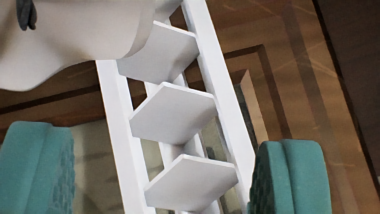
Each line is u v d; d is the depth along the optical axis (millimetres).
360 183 269
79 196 281
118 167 221
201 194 220
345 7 333
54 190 116
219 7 293
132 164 215
